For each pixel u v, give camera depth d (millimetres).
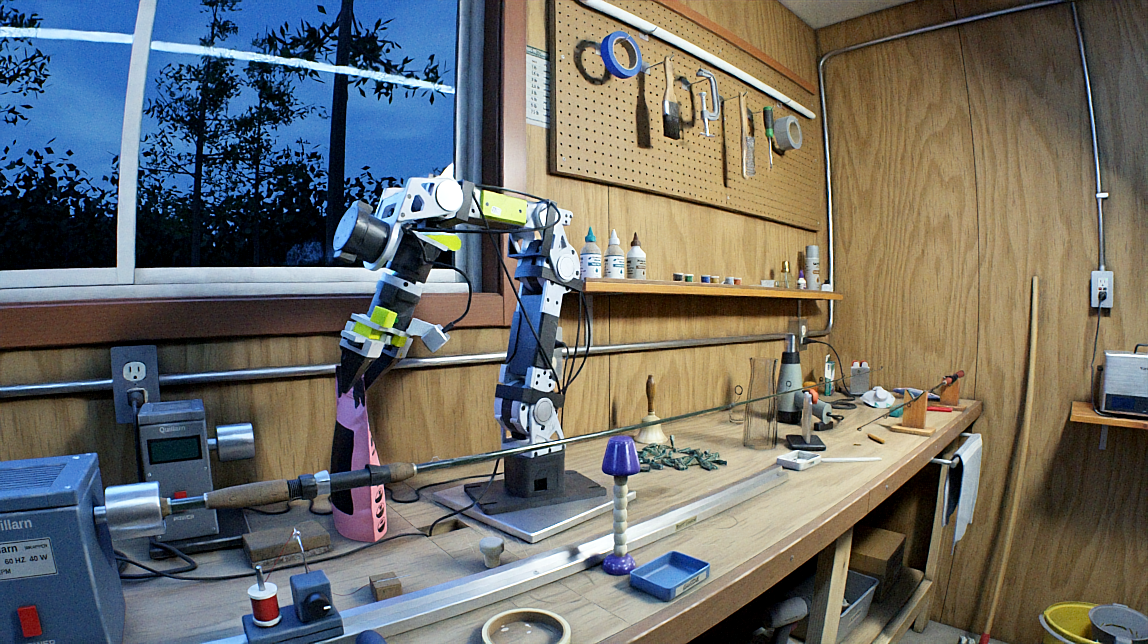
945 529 1676
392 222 658
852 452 1108
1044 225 1412
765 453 1142
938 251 1725
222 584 554
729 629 1420
